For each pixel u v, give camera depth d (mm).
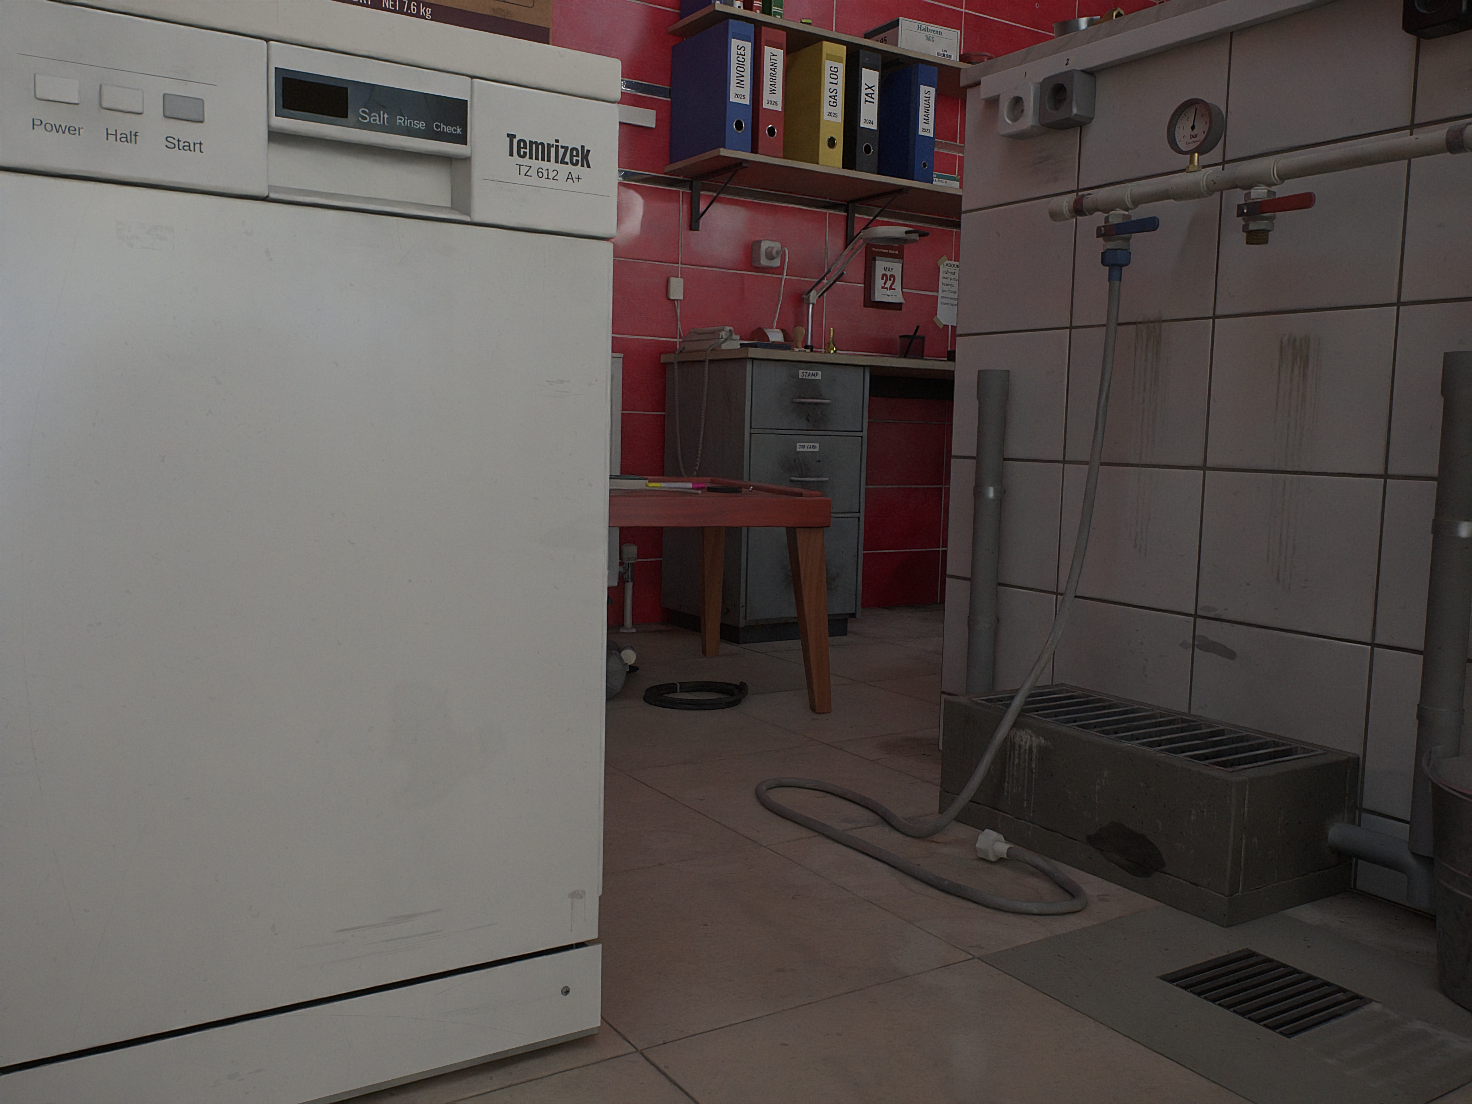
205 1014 923
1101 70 1838
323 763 953
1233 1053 1124
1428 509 1455
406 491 967
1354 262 1522
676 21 3388
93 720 864
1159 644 1781
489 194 974
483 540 1005
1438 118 1432
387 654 971
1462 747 1431
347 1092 991
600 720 1078
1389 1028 1181
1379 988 1268
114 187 841
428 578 983
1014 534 2013
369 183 968
